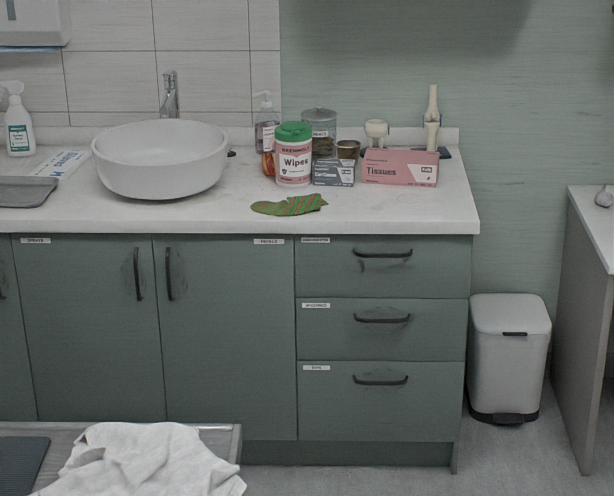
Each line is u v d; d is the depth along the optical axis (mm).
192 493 1766
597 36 3131
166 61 3198
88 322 2947
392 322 2874
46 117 3291
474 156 3315
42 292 2908
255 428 3094
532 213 3397
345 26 3141
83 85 3241
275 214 2787
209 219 2777
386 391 3021
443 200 2880
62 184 3015
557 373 3518
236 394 3042
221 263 2850
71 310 2931
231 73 3209
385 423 3072
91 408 3080
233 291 2888
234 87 3229
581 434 3163
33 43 3085
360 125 3280
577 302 3224
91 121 3293
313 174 2973
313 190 2955
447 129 3260
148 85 3234
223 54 3183
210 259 2846
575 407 3245
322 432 3093
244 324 2935
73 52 3194
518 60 3171
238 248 2828
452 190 2946
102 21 3149
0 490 1795
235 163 3157
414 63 3185
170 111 3147
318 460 3214
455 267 2834
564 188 3354
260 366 2996
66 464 1845
